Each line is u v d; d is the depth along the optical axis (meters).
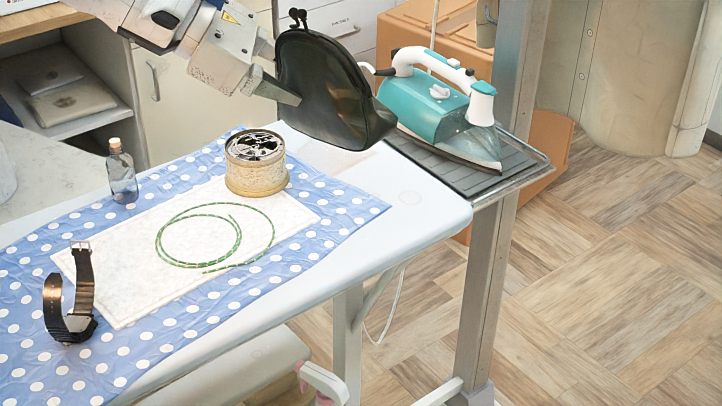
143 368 0.939
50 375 0.927
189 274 1.063
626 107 1.462
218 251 1.101
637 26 1.381
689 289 2.297
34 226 1.145
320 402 1.378
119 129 2.416
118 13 0.749
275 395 1.559
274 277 1.067
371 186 1.234
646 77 1.407
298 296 1.041
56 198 1.405
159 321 1.000
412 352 2.095
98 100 2.238
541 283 2.310
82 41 2.398
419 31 2.184
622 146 1.502
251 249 1.105
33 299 1.026
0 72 2.406
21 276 1.060
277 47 0.826
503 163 1.317
